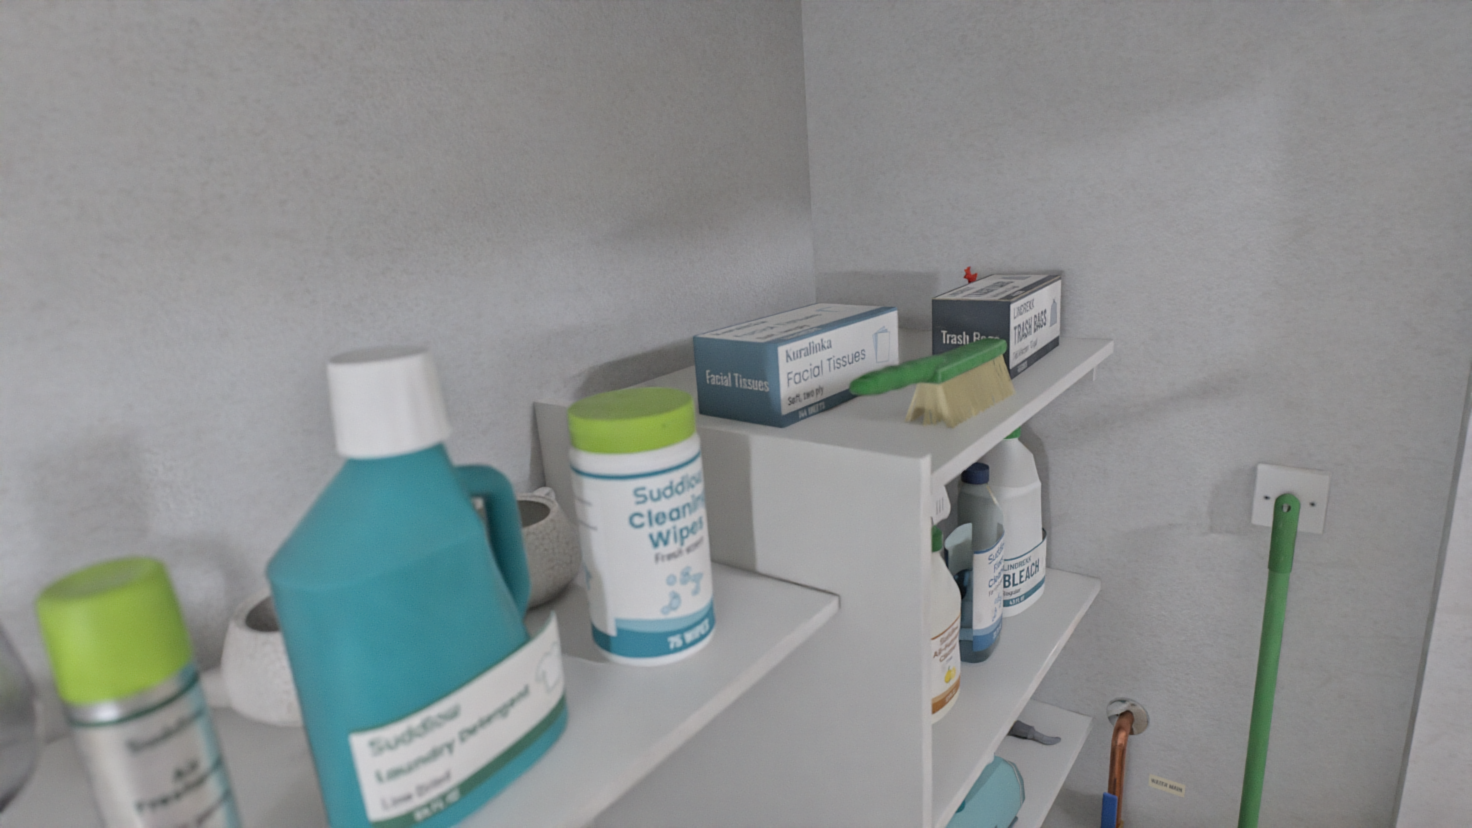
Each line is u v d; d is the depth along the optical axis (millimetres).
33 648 614
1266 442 1065
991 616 1039
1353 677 1071
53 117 589
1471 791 963
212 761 418
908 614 724
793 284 1367
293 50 714
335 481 484
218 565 712
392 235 806
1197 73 1008
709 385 912
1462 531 908
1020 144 1156
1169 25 1012
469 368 893
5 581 597
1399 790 1039
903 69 1229
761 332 898
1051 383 950
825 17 1282
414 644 474
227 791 428
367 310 795
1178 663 1206
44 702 623
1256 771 1104
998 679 1022
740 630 715
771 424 866
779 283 1335
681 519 647
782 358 842
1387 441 986
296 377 748
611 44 1001
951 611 936
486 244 893
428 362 490
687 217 1144
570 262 988
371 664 460
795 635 707
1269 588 1042
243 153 692
